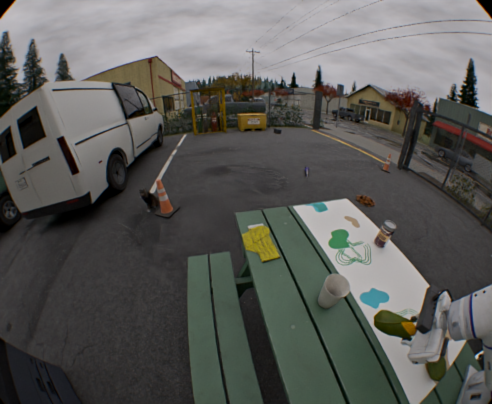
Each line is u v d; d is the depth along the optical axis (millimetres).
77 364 543
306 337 389
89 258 1402
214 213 2086
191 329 642
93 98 1668
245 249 682
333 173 3109
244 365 517
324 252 651
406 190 2624
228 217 2018
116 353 728
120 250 1545
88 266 1314
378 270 543
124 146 2635
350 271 560
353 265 581
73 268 1253
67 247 1484
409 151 3396
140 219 1993
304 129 7570
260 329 994
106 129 2035
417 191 2612
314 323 430
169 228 1858
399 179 3065
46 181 1272
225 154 4032
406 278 484
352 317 416
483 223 1404
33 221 1882
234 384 449
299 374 303
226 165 3407
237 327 661
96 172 1826
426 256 1299
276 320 441
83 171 1531
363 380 248
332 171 3193
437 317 181
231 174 3029
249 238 725
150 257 1500
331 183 2744
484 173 1313
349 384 251
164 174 3166
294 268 597
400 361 251
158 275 1339
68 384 364
